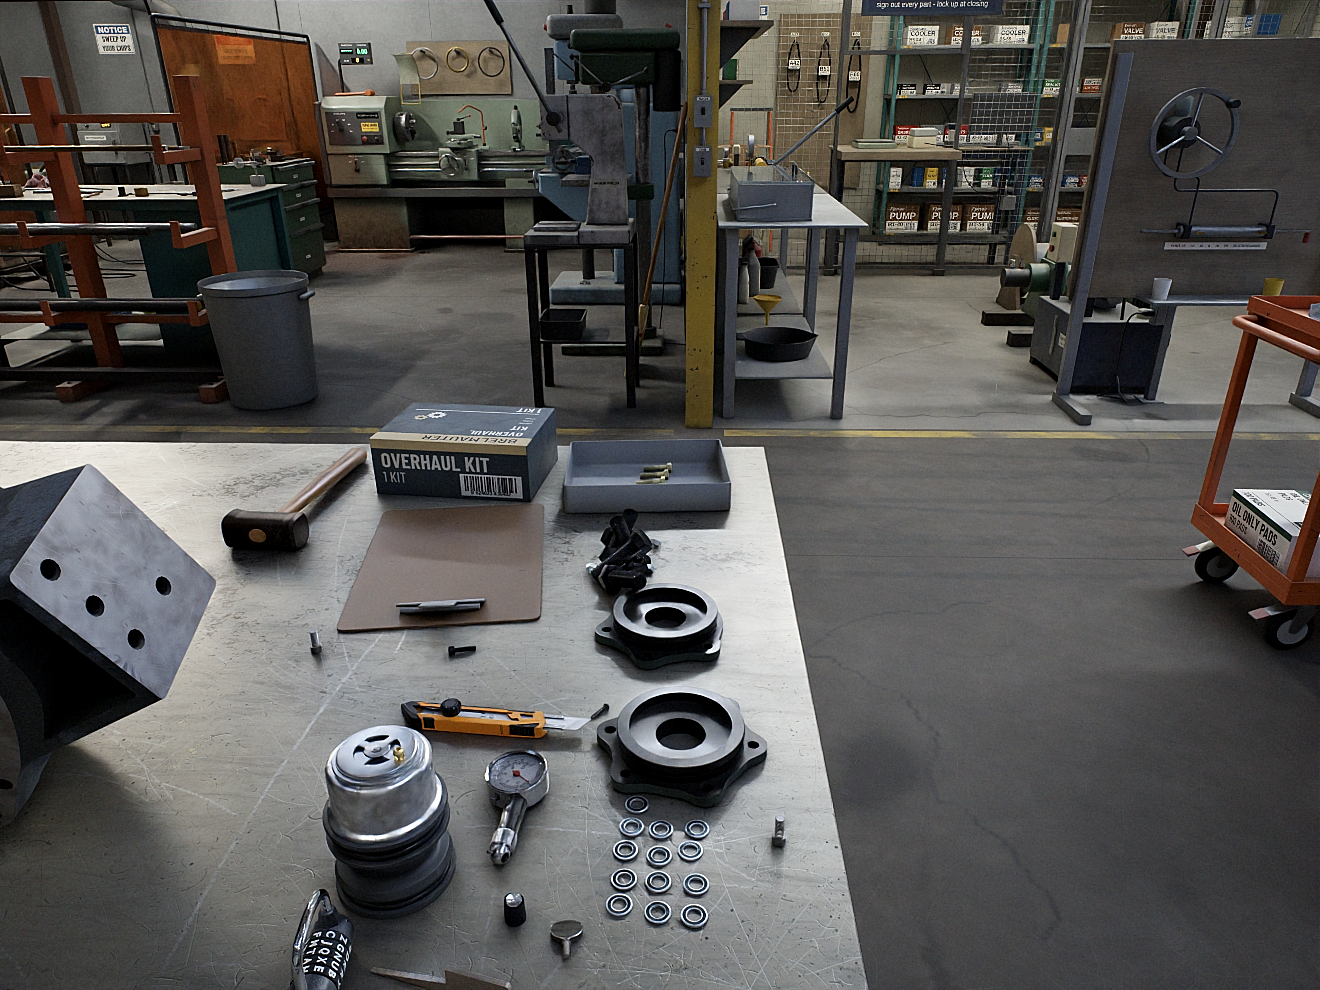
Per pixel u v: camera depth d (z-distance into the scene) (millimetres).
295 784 796
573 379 4720
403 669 953
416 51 8498
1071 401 4178
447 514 1293
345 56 8076
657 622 1034
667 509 1299
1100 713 2176
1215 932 1611
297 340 4256
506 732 850
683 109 4291
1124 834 1823
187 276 4714
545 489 1381
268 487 1395
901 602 2652
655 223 6183
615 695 910
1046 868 1745
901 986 1518
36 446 1564
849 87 8465
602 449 1448
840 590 2718
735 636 1006
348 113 8034
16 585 548
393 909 667
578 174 4892
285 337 4198
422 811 657
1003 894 1690
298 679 938
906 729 2127
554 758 824
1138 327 4286
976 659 2385
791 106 8551
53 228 4158
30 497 614
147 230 4153
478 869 707
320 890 608
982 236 7492
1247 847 1790
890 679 2307
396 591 1095
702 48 3385
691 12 3356
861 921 1637
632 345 4161
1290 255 4001
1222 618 2560
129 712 630
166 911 673
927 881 1719
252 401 4269
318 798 780
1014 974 1537
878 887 1707
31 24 8181
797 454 3731
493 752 833
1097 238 3965
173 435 3988
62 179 4332
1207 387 4522
